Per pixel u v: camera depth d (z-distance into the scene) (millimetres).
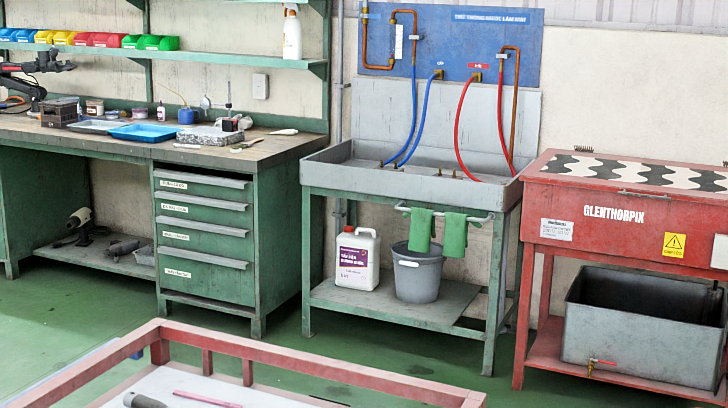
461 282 3756
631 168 3052
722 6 3204
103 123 3945
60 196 4404
